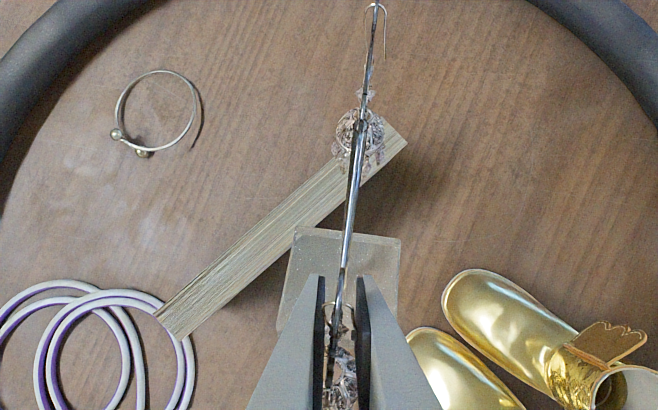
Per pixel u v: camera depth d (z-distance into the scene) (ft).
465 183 1.280
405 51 1.308
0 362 1.286
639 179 1.268
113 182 1.308
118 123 1.302
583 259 1.259
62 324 1.257
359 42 1.313
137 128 1.316
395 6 1.317
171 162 1.307
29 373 1.282
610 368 0.904
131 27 1.335
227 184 1.299
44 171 1.316
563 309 1.252
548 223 1.267
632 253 1.256
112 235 1.299
